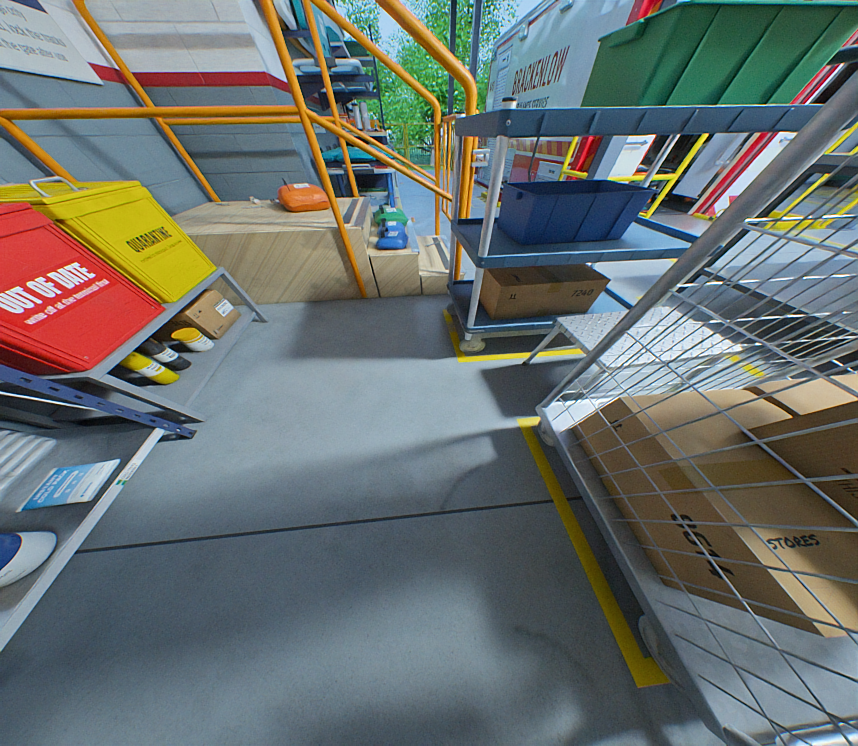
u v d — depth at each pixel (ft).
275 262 4.424
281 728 1.486
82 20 3.714
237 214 4.784
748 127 1.657
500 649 1.700
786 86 1.740
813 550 1.041
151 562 2.074
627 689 1.571
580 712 1.512
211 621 1.817
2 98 2.832
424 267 5.267
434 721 1.496
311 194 4.670
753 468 1.291
